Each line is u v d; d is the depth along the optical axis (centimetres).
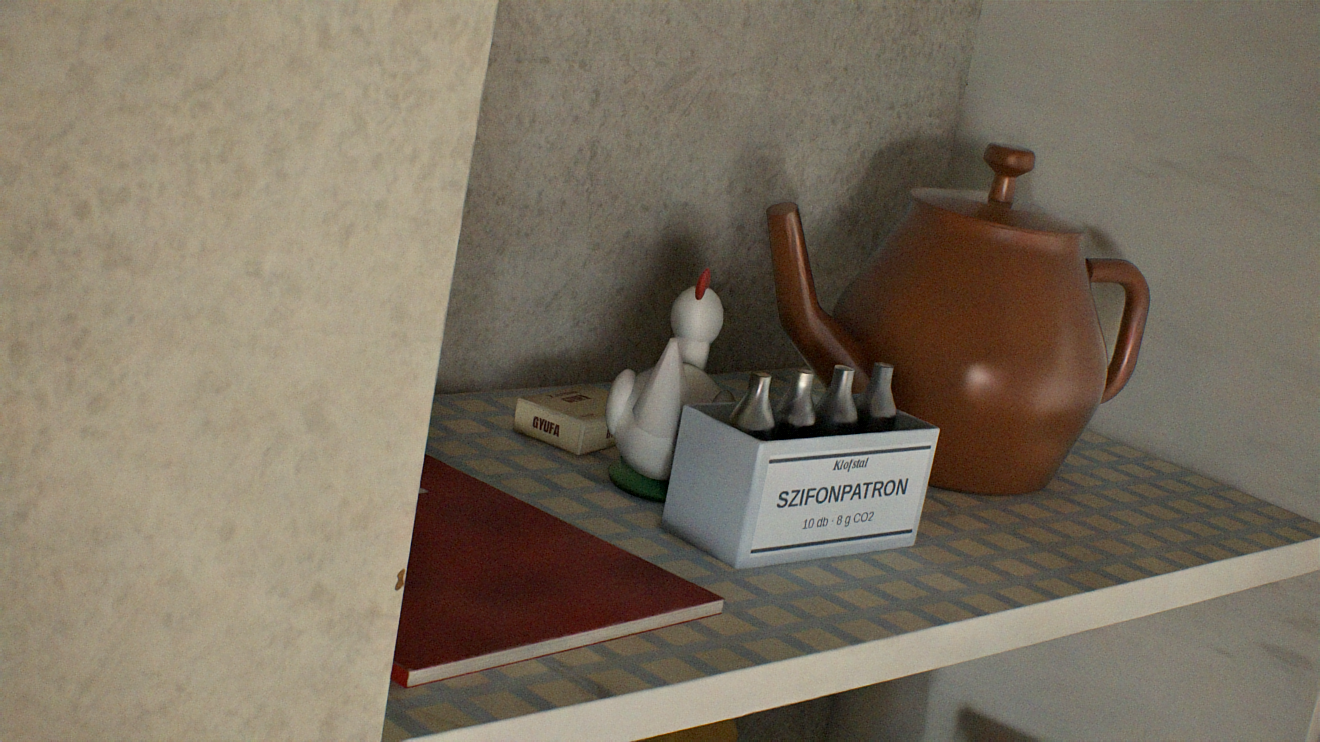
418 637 67.2
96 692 49.4
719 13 100.6
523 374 99.0
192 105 46.4
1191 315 106.0
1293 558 97.6
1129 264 101.3
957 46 113.6
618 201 99.8
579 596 73.2
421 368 53.4
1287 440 102.5
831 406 84.1
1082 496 98.4
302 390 51.0
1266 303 102.9
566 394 93.8
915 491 85.8
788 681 73.1
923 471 85.8
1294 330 101.9
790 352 111.7
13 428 45.7
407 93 50.4
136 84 45.3
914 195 96.0
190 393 48.7
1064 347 93.4
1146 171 107.4
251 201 48.3
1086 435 109.5
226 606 51.4
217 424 49.5
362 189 50.4
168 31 45.4
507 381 98.5
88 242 45.6
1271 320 102.8
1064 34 110.4
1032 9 111.7
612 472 88.0
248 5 46.6
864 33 108.1
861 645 75.4
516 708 64.8
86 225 45.5
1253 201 103.1
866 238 113.2
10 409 45.5
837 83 107.9
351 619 54.3
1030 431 93.6
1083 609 85.4
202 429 49.3
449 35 50.8
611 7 95.8
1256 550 95.0
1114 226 109.0
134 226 46.3
